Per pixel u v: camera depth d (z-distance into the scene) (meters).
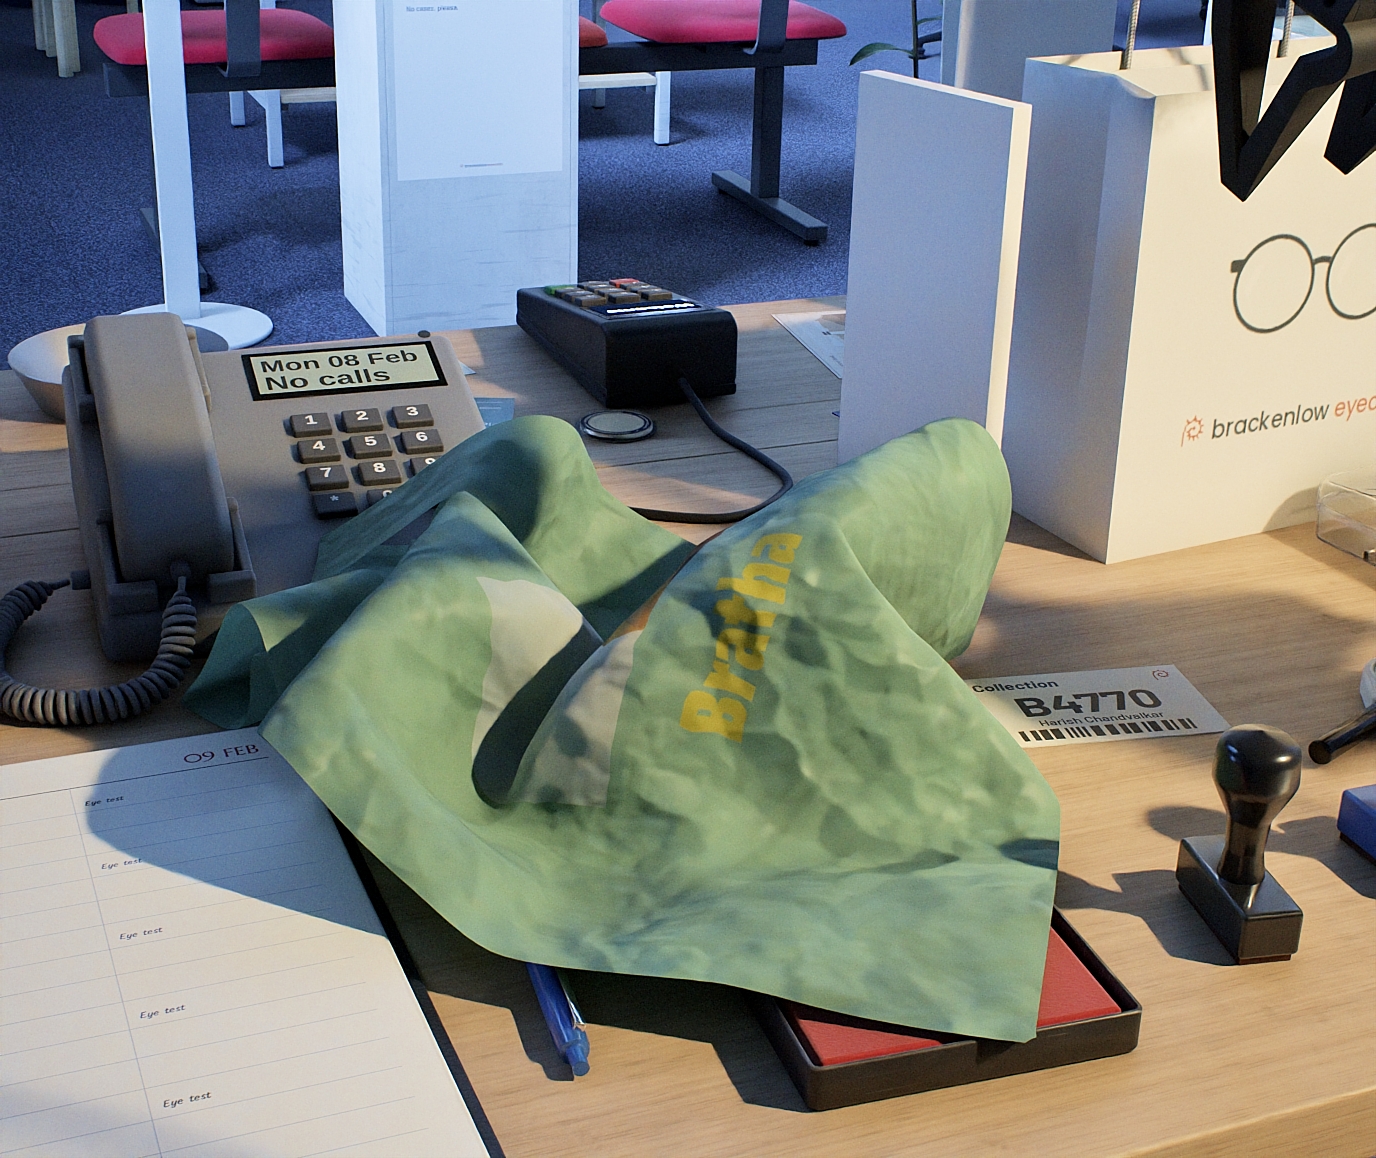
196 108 5.513
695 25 4.193
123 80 3.969
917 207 0.980
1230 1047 0.644
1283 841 0.759
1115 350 0.963
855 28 7.009
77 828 0.718
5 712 0.816
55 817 0.724
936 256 0.978
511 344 1.277
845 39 6.800
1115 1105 0.617
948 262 0.973
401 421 0.973
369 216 3.686
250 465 0.939
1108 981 0.652
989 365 0.968
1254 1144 0.616
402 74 3.518
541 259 3.740
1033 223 1.002
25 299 3.882
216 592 0.857
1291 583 0.974
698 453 1.112
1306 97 0.603
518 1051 0.633
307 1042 0.611
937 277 0.981
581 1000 0.657
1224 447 0.996
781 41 4.189
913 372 1.009
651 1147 0.594
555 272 3.760
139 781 0.748
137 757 0.764
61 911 0.671
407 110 3.545
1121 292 0.952
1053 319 1.009
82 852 0.704
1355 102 0.678
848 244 4.411
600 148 5.201
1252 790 0.672
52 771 0.753
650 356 1.160
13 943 0.653
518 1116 0.604
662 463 1.096
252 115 5.451
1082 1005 0.638
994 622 0.925
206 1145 0.568
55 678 0.851
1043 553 0.999
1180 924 0.707
